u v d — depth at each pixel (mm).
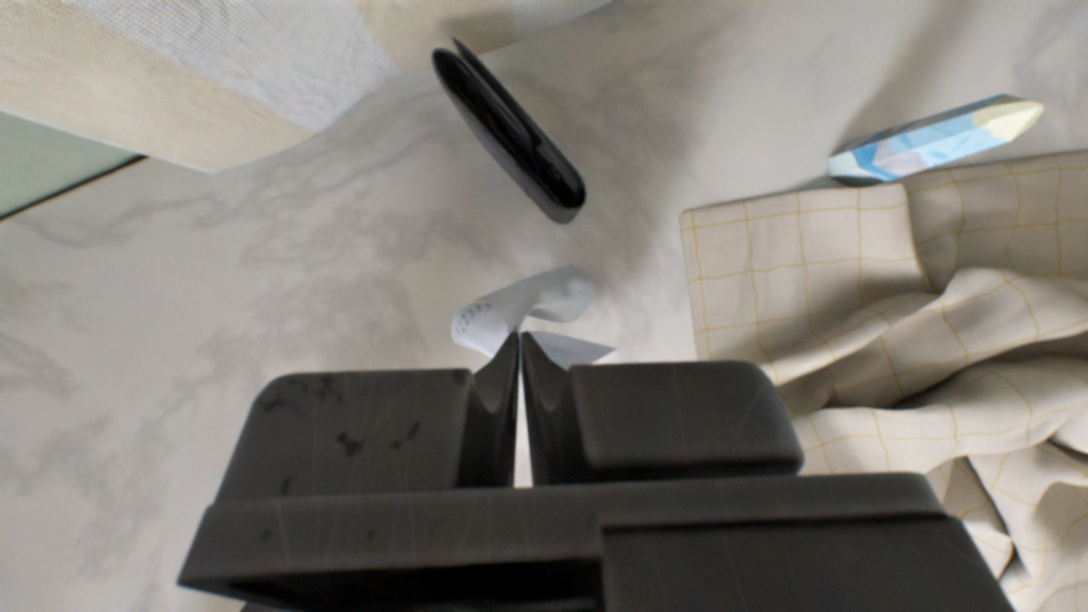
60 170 275
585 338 300
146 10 112
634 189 291
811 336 289
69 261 294
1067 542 281
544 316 189
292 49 156
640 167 290
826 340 277
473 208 292
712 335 298
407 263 295
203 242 293
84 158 273
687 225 292
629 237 294
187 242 293
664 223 293
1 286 296
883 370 273
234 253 294
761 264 294
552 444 67
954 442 247
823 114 288
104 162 285
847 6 282
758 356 291
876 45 284
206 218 292
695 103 287
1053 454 263
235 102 162
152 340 299
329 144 288
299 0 139
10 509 309
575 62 284
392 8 163
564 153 289
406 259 295
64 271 295
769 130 288
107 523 310
